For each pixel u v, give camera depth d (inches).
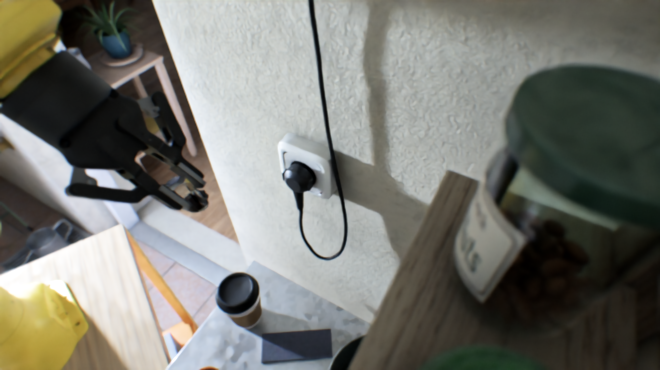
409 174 16.69
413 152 15.69
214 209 73.65
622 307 8.60
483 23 10.94
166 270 64.50
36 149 52.75
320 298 25.72
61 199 62.30
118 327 29.64
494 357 5.23
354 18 12.94
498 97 12.21
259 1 14.51
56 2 107.01
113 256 34.04
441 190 11.03
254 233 30.20
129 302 31.06
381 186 18.22
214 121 21.97
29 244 62.94
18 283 32.20
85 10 136.46
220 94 19.88
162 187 14.69
